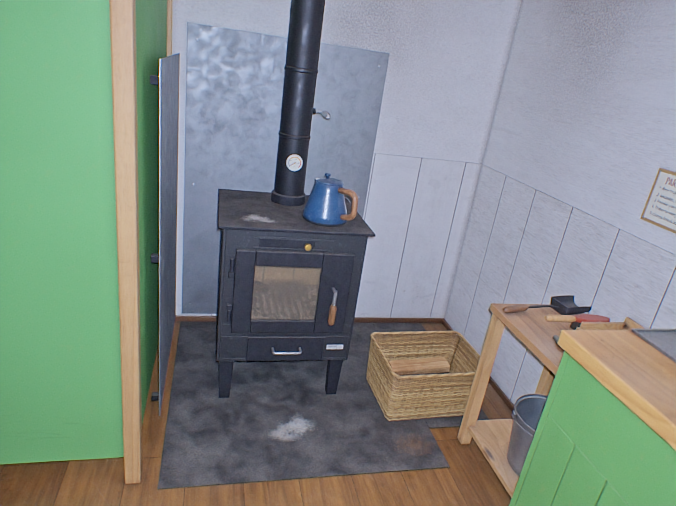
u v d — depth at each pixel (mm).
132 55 1132
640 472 975
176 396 2019
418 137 2461
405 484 1761
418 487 1756
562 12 2029
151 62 1556
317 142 2326
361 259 1911
